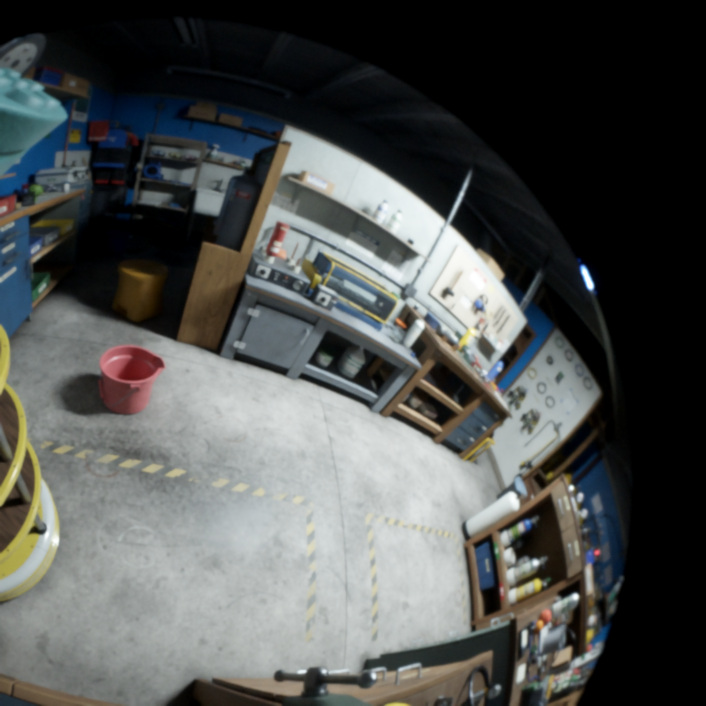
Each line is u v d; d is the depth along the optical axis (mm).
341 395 2132
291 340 1788
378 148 1387
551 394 1276
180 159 2256
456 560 1583
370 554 1476
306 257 1708
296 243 1630
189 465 1545
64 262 2285
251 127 1719
